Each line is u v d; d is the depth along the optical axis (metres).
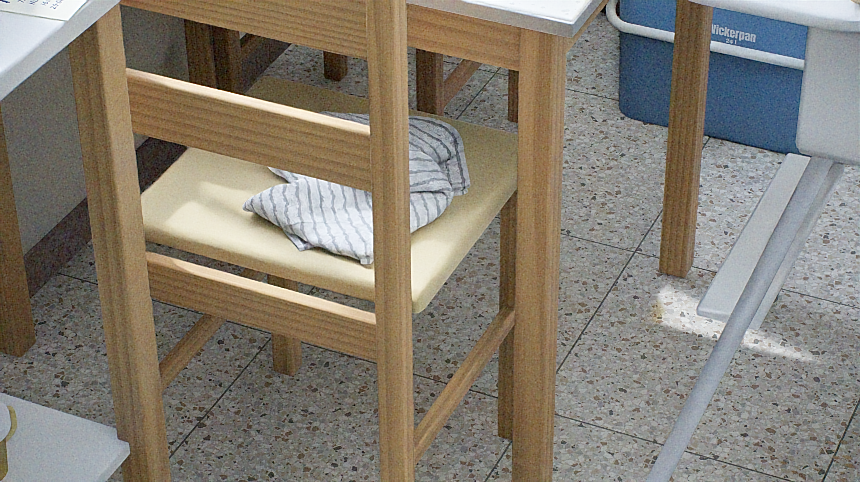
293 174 2.414
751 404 2.828
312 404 2.837
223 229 2.371
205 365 2.909
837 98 2.279
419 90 3.022
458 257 2.344
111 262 2.288
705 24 2.822
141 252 2.306
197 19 2.153
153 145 3.269
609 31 3.669
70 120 3.041
